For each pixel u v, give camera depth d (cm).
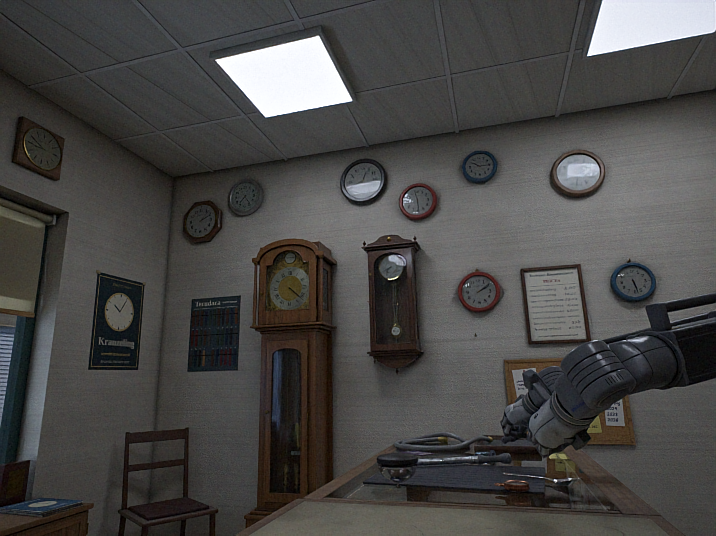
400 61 247.2
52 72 250.2
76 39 227.1
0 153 242.7
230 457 312.1
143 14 212.7
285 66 243.6
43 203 266.0
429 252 305.1
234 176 362.2
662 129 281.6
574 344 269.0
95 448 283.3
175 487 318.4
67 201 279.4
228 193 360.2
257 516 269.9
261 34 226.3
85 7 208.2
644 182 277.8
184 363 337.8
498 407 272.8
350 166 330.8
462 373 282.7
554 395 65.0
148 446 325.7
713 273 257.4
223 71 246.0
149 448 326.5
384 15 216.2
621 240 274.3
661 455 245.6
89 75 253.3
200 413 325.5
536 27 225.4
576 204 285.9
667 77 264.9
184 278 354.1
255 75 250.1
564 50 241.5
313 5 209.6
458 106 288.8
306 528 70.2
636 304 264.6
